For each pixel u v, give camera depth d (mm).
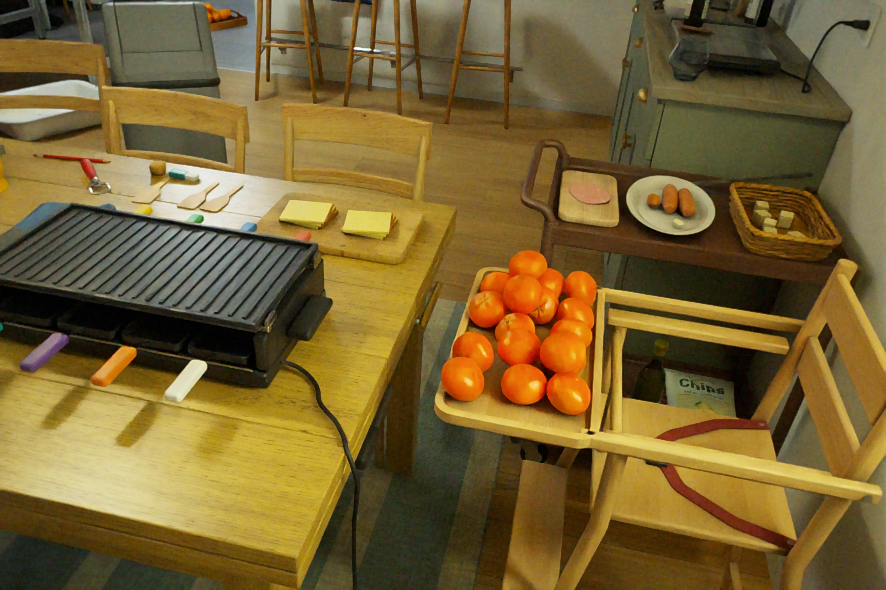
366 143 1879
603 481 1001
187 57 2492
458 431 1993
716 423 1241
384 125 1838
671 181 1742
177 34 2494
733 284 1990
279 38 4498
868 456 884
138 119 1905
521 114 4323
